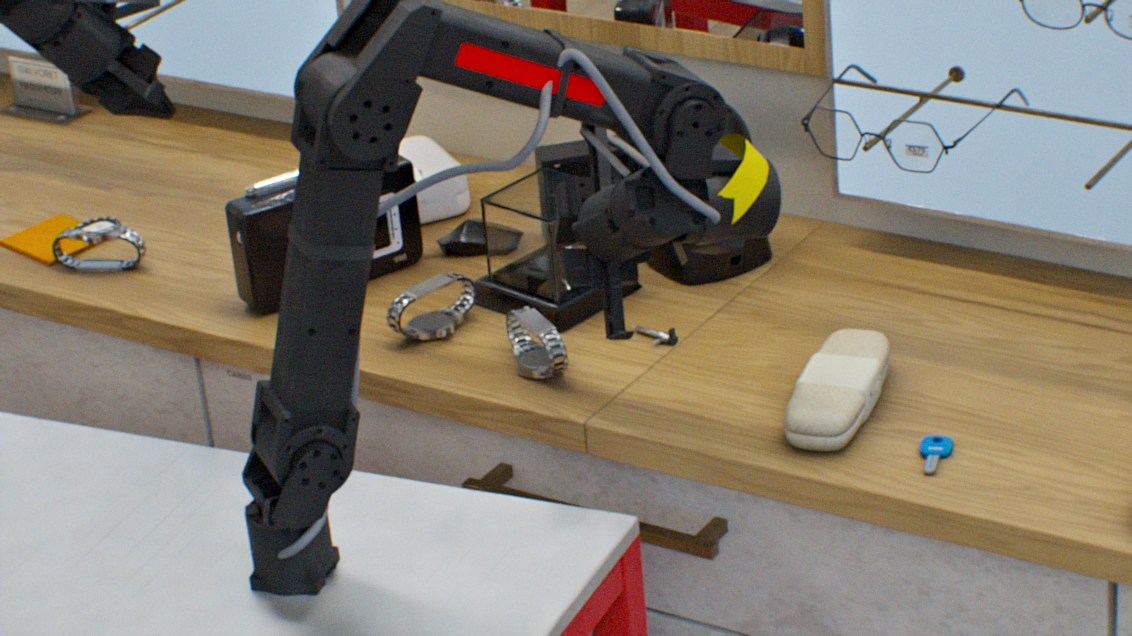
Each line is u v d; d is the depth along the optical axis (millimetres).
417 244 2401
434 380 2207
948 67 2219
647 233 1963
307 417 1904
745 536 2117
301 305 1869
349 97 1798
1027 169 2219
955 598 2024
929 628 2052
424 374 2218
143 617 1940
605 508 2190
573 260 2061
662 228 1952
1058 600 1970
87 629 1932
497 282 2310
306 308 1868
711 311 2276
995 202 2251
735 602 2154
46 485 2130
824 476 2012
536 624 1888
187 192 2607
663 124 1918
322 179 1834
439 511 2042
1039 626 1990
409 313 2324
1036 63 2170
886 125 2279
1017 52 2176
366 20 1871
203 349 2338
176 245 2496
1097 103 2154
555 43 1875
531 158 2586
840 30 2264
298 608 1934
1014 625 2003
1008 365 2143
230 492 2095
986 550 1949
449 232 2468
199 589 1969
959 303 2249
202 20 2683
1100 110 2155
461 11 1855
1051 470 1989
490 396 2174
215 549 2019
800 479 2020
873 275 2311
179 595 1964
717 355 2203
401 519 2036
